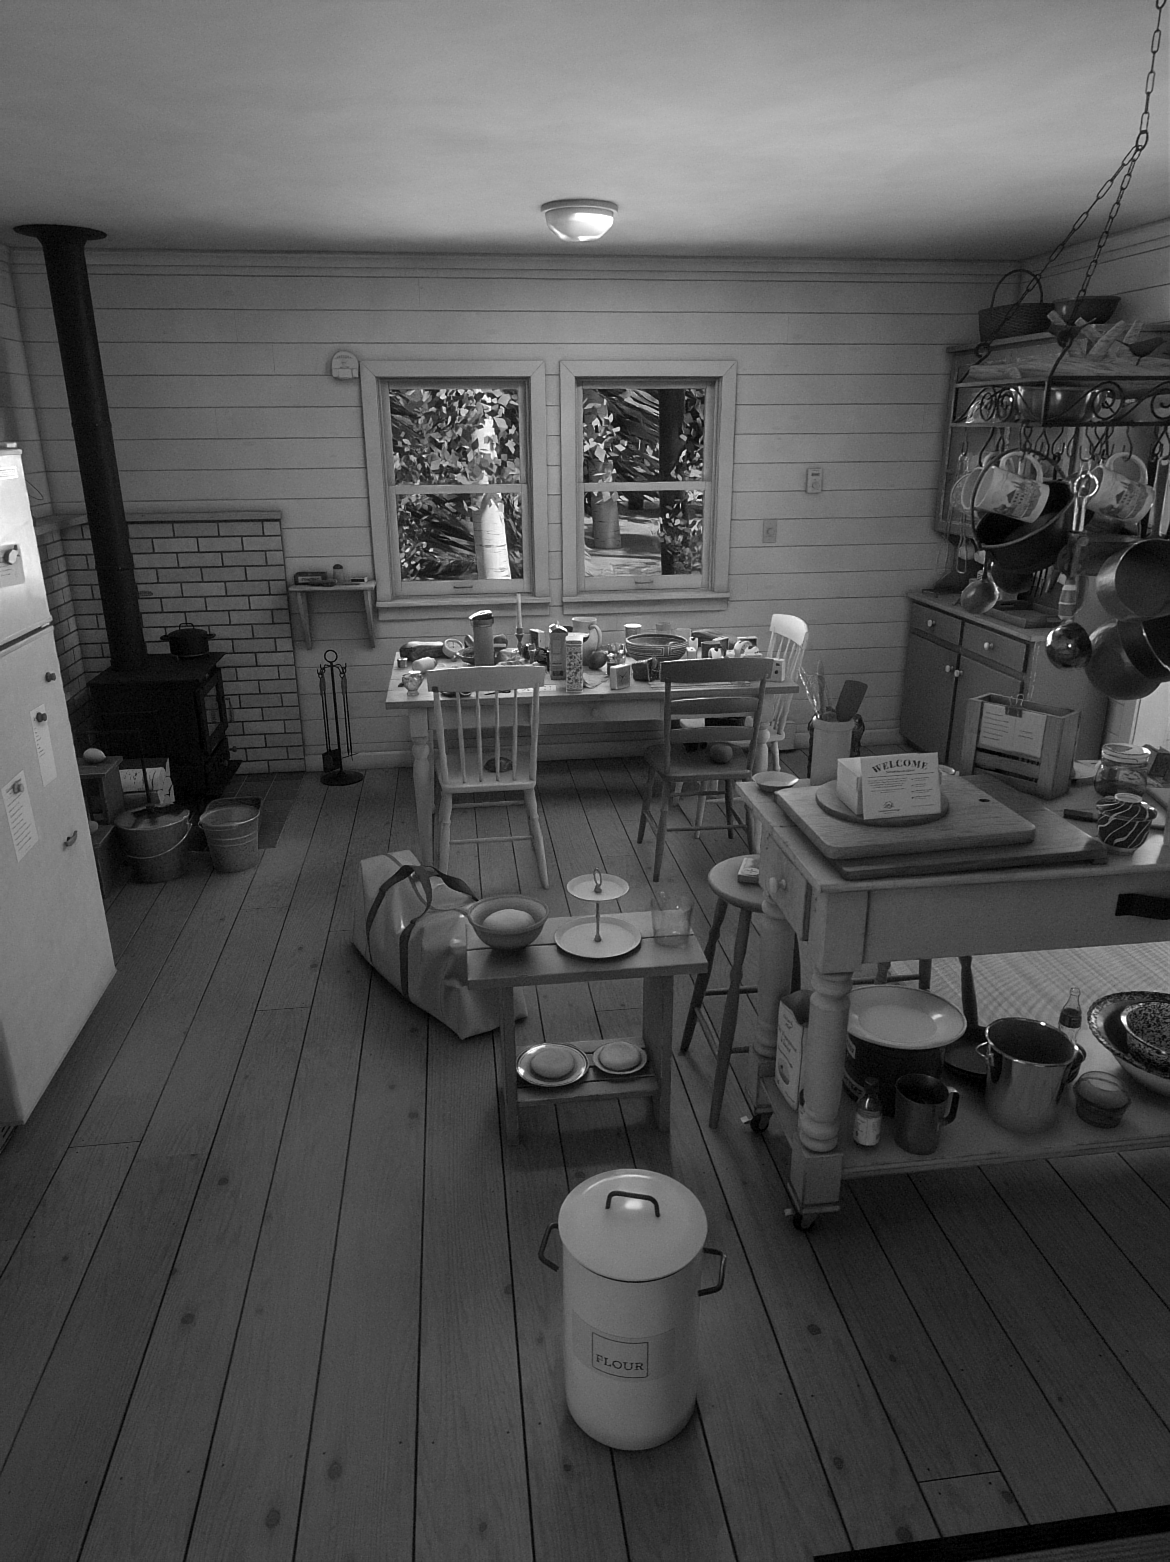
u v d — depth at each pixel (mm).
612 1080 2605
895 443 5198
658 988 2519
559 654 4028
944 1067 2529
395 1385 1923
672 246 4507
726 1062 2583
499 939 2408
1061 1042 2325
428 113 2572
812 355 5002
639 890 3963
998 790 2297
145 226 3976
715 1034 3023
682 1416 1814
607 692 3866
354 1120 2660
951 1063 2470
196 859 4279
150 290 4544
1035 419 1840
